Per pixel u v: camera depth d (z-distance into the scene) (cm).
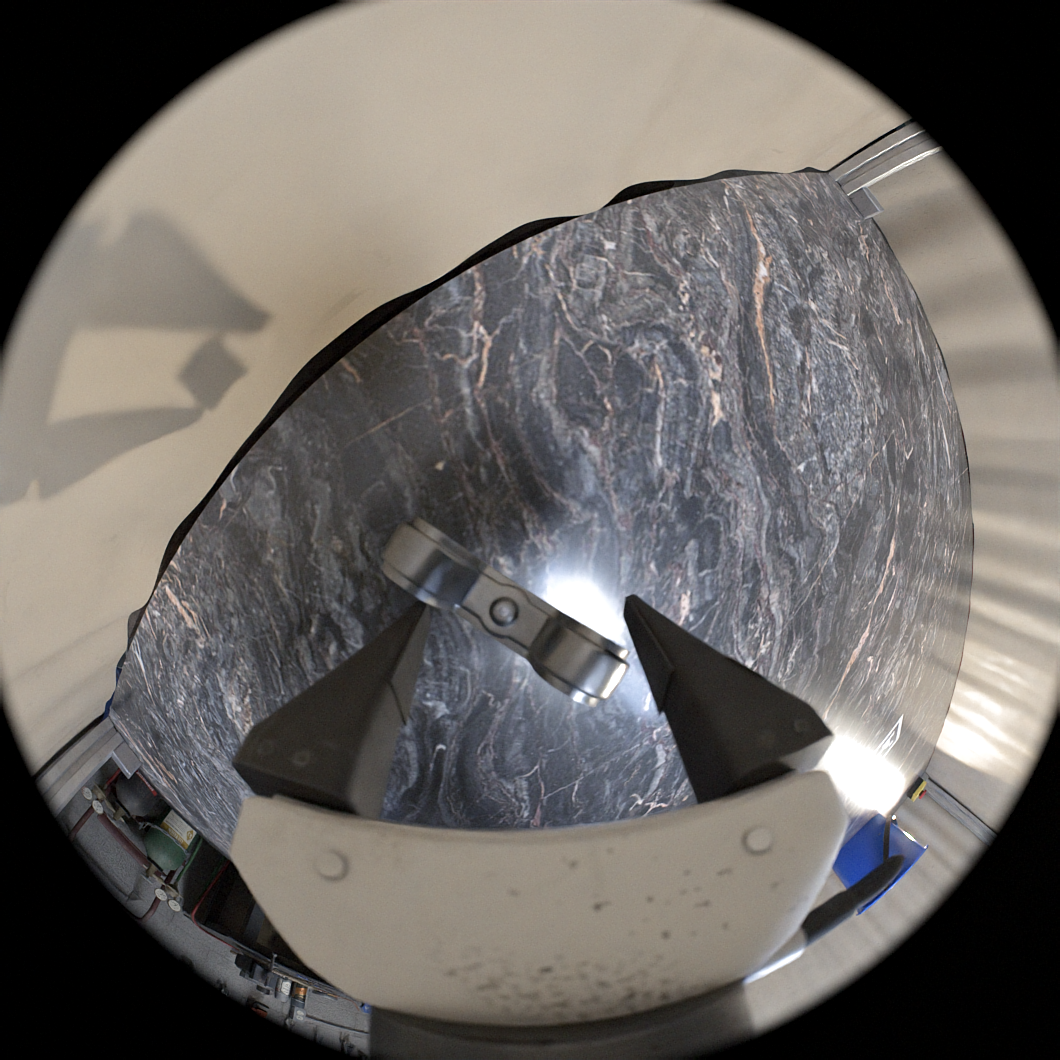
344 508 19.0
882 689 28.0
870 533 23.6
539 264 18.1
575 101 7.2
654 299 19.0
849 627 24.7
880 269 20.2
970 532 28.6
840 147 10.8
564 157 11.6
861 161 11.0
